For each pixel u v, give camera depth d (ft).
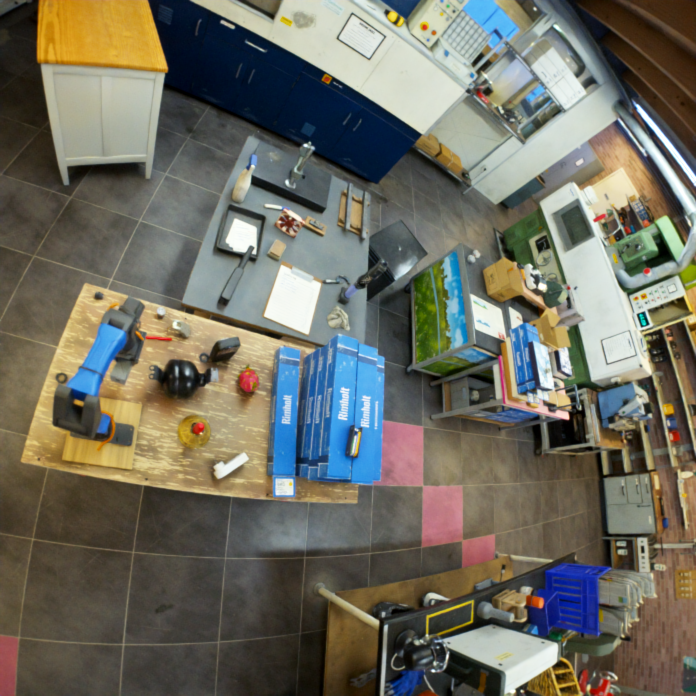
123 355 2.687
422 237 11.946
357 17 6.070
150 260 6.189
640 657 10.289
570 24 8.654
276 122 8.916
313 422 3.778
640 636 10.783
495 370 7.651
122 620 3.870
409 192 12.626
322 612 5.685
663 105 8.007
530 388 6.745
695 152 7.070
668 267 9.276
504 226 17.308
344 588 6.128
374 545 6.875
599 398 10.710
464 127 13.573
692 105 5.846
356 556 6.550
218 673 4.260
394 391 8.715
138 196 6.402
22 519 3.615
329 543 6.345
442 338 8.130
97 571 3.968
